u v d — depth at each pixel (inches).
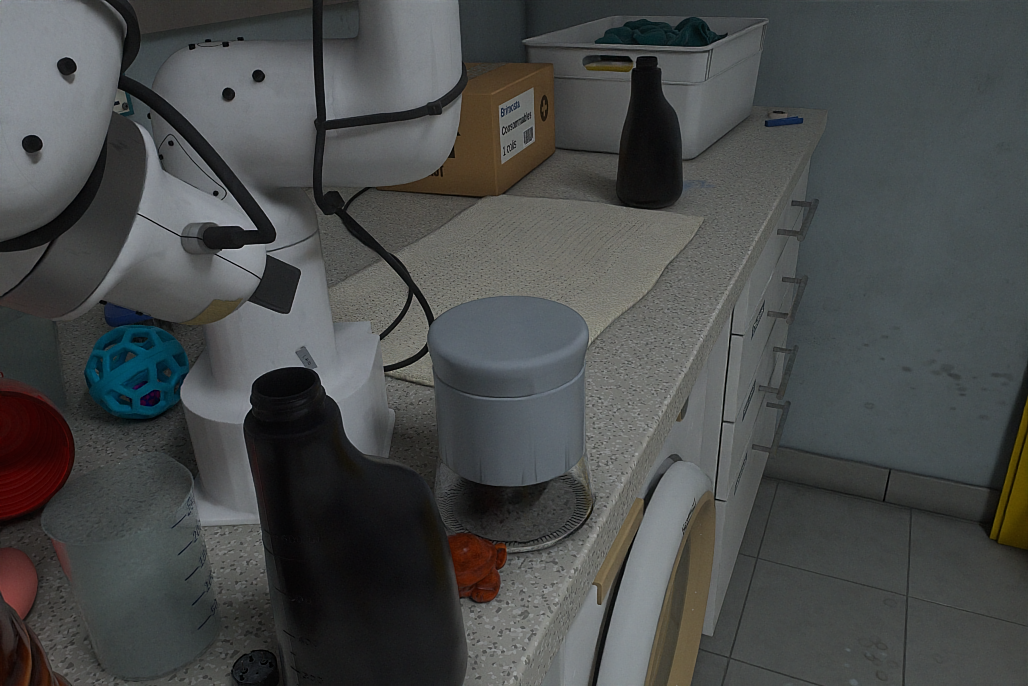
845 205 67.73
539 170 49.85
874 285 69.52
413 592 13.67
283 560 12.79
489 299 20.24
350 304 32.44
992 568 69.02
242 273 12.13
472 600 18.24
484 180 44.49
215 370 20.39
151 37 36.96
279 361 19.82
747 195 44.05
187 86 17.17
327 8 47.63
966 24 59.03
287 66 16.94
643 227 39.49
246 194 10.20
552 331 18.56
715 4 65.27
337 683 13.75
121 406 24.53
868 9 61.12
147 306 12.05
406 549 13.54
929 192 64.72
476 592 18.07
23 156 8.01
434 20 15.73
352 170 17.53
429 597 14.01
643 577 33.12
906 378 71.79
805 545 72.27
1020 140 60.71
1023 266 64.22
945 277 66.93
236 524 20.81
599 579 26.55
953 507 74.61
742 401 49.64
